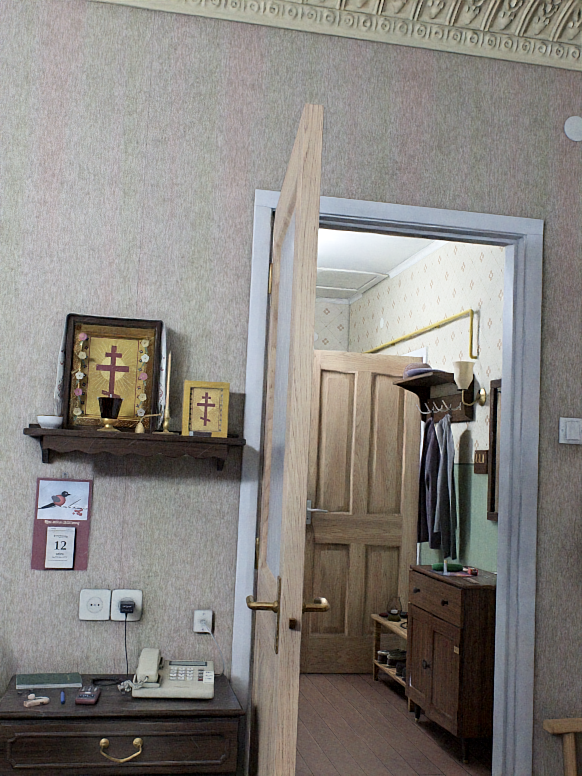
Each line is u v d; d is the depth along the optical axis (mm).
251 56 2613
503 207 2739
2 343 2408
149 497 2455
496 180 2741
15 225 2439
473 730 3936
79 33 2516
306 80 2642
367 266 6415
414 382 5394
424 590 4432
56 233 2460
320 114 1800
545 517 2687
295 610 1712
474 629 3973
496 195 2737
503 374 2831
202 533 2476
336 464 5628
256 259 2554
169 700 2139
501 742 2657
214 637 2461
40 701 2053
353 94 2668
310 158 1790
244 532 2486
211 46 2591
